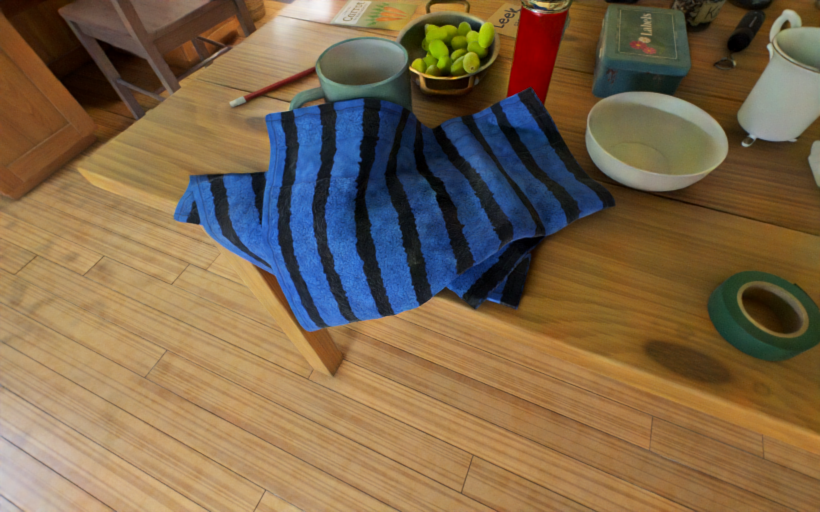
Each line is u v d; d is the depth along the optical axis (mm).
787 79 350
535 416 952
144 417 981
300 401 991
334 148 342
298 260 344
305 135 349
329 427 953
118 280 1220
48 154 1439
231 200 370
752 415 261
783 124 374
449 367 1028
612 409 956
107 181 413
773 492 848
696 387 270
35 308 1172
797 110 360
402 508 854
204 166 415
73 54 1918
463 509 849
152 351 1081
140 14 1262
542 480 876
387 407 976
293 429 954
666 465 884
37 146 1402
